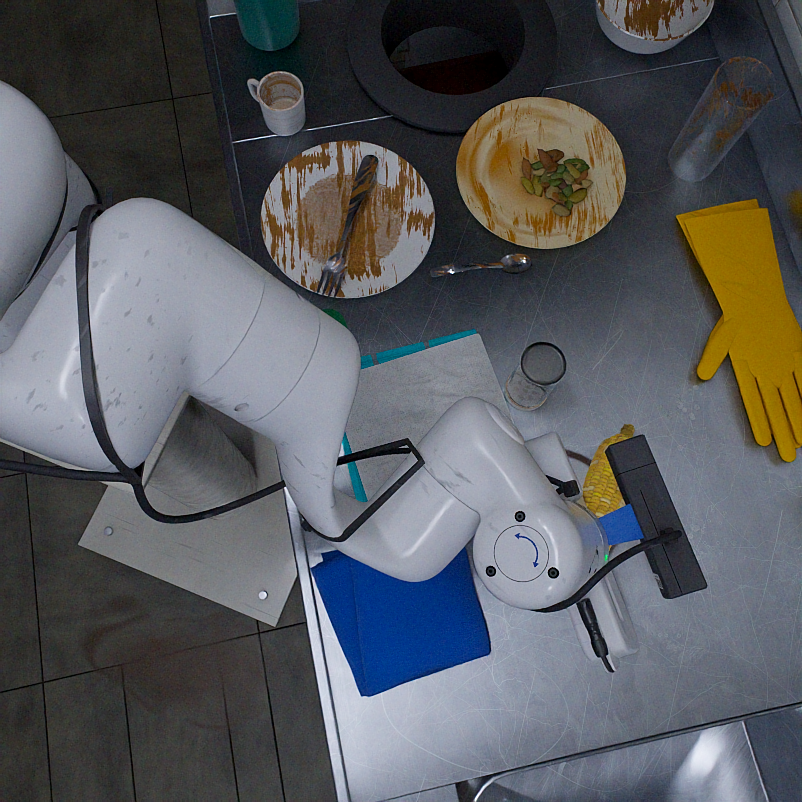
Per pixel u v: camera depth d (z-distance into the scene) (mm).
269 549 1695
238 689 1631
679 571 587
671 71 1023
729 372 913
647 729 807
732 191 978
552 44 1019
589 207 955
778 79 919
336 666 815
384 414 887
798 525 867
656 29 1029
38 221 430
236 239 1907
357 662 800
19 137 414
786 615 841
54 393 363
